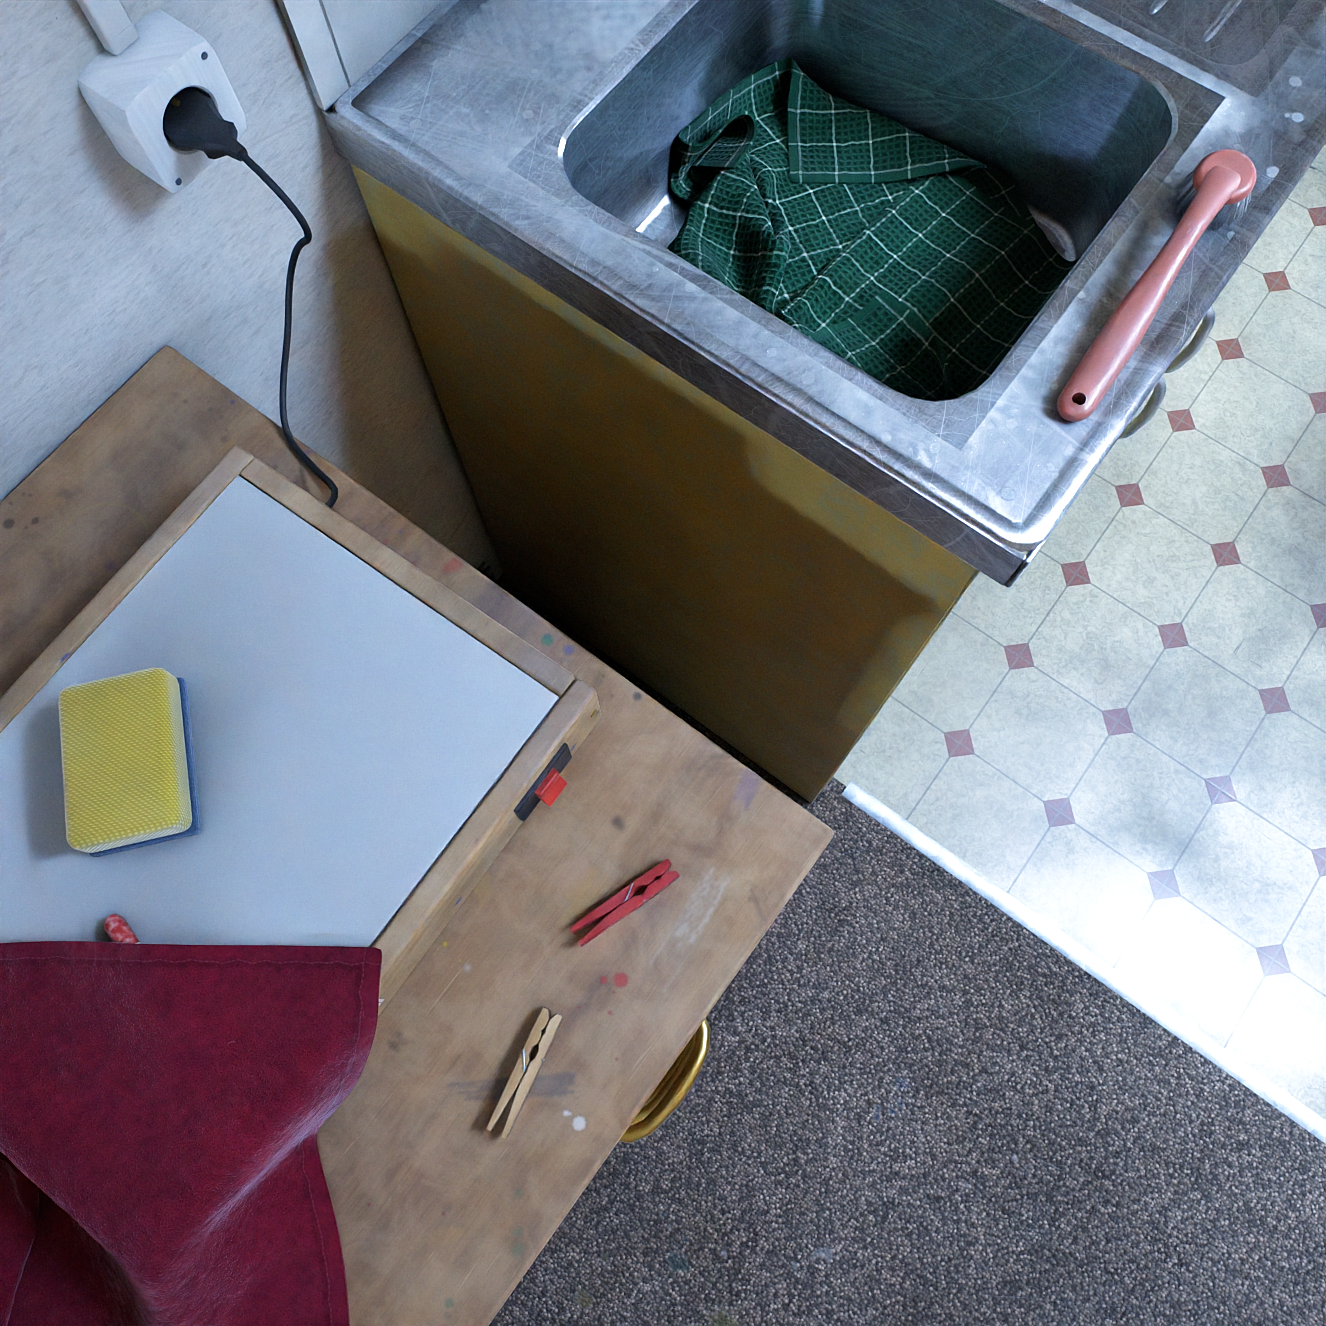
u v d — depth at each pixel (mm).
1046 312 719
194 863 606
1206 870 1480
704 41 853
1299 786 1516
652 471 926
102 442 763
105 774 588
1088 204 886
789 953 1453
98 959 582
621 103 808
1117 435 689
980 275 895
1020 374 704
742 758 1540
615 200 877
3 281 658
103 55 622
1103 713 1554
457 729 629
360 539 668
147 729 596
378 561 663
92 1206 546
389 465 1168
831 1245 1340
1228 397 1718
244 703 636
